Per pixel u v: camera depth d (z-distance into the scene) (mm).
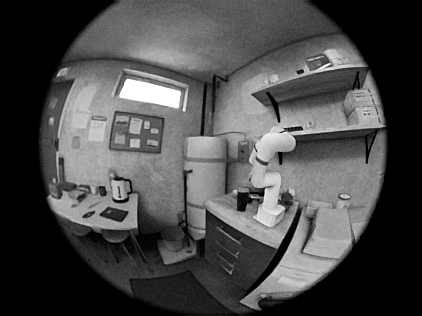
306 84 410
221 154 945
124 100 807
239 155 981
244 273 278
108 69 591
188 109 1322
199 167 873
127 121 837
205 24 497
